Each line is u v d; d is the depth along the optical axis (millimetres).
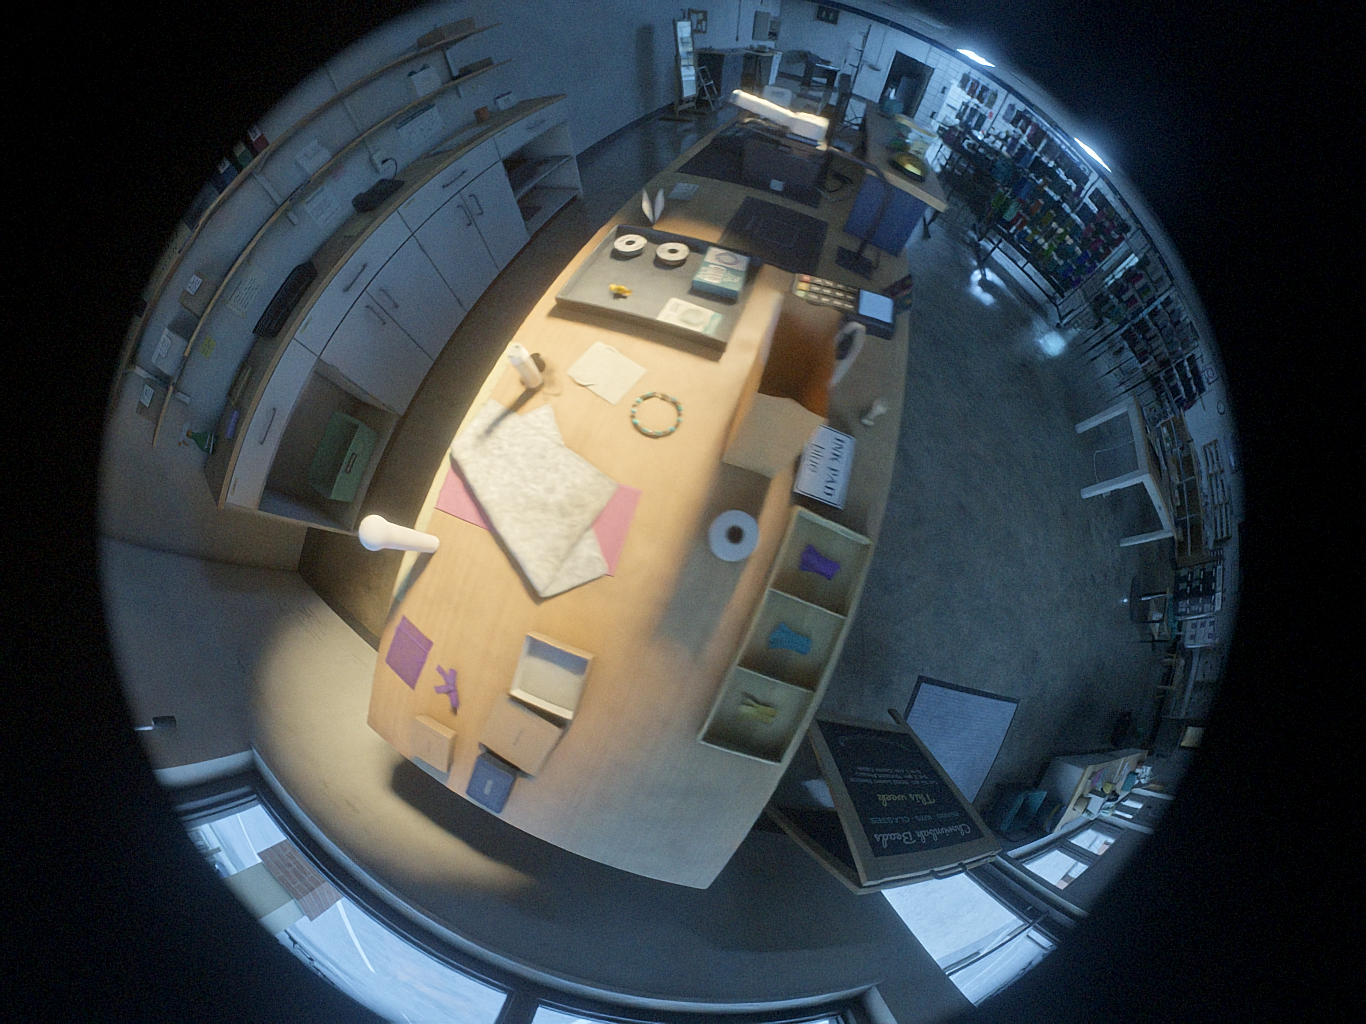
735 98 275
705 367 502
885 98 435
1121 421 1571
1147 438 696
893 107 455
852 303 415
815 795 1188
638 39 939
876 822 577
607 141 1928
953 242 1798
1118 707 1055
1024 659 1252
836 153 325
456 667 430
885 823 570
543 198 1649
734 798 399
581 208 1744
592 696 427
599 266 538
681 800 400
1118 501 1409
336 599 1326
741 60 1643
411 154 741
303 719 542
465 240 1170
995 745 1164
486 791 370
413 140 674
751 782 404
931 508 1398
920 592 1335
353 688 860
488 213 1178
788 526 444
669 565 455
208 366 392
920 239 1761
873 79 2208
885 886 380
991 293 1697
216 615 477
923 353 1545
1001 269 1790
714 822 392
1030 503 1403
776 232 561
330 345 813
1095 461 1466
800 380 453
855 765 829
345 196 609
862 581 426
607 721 421
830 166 641
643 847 383
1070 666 1213
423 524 464
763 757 393
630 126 1983
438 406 1490
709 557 457
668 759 412
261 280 474
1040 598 1308
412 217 819
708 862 377
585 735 417
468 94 652
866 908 554
